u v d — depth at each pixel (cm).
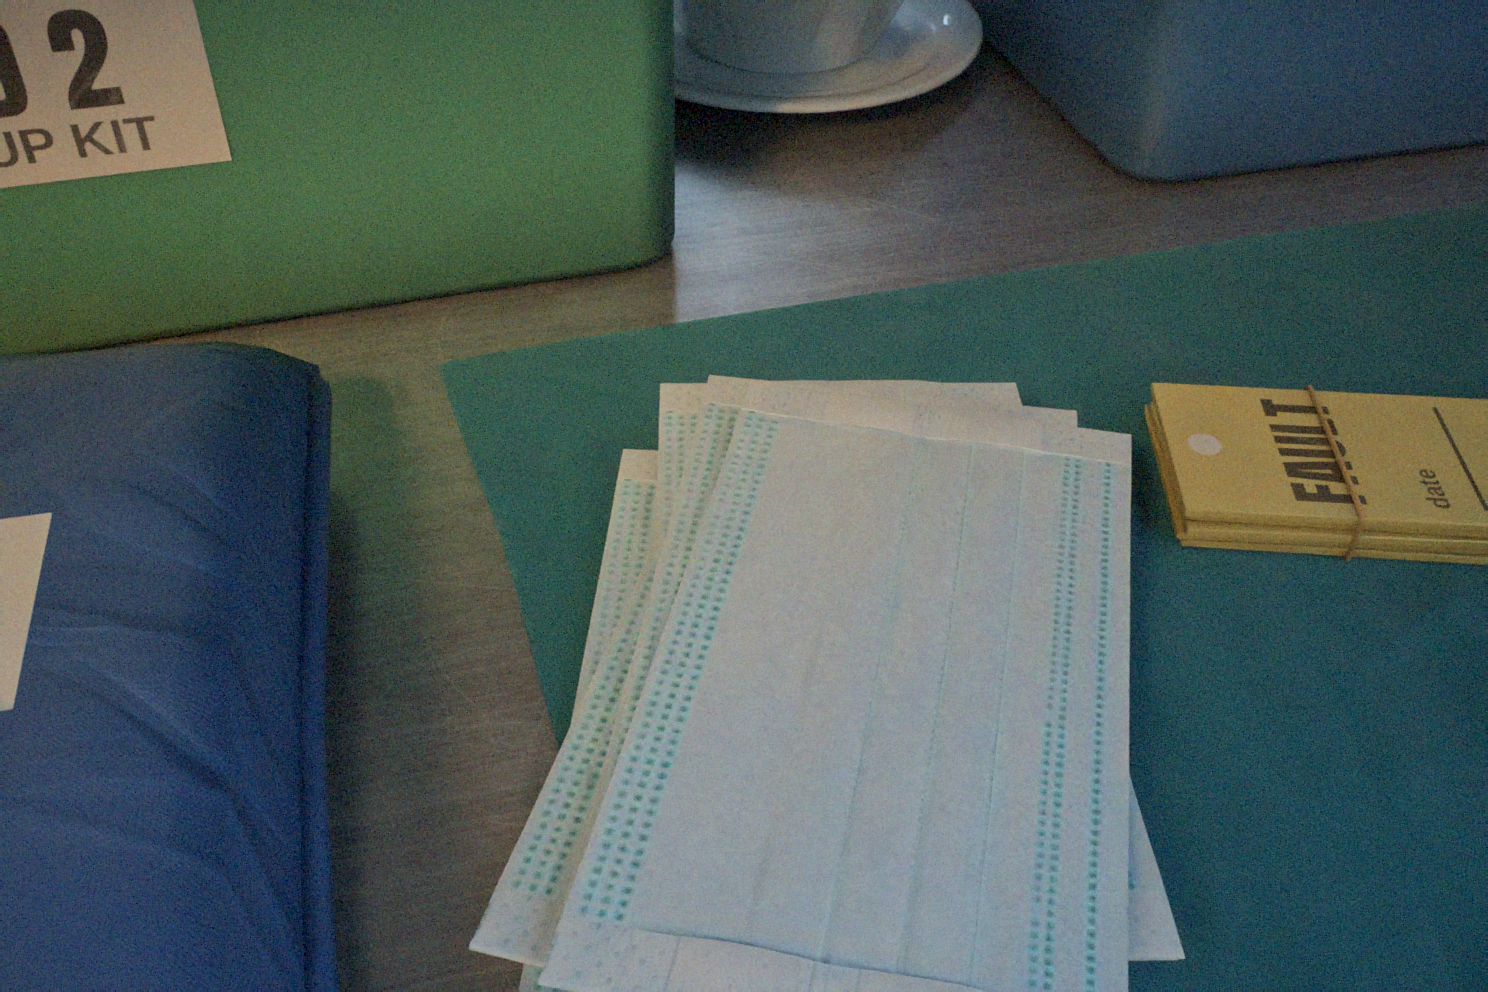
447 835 29.5
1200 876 29.0
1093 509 32.9
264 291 42.6
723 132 54.3
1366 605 35.2
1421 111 52.3
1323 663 33.6
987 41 61.4
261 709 26.8
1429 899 28.7
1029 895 24.9
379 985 26.9
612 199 44.2
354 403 40.7
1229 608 35.0
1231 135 50.7
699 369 42.2
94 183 39.0
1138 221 49.7
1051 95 55.6
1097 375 42.4
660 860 25.3
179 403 31.3
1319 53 49.4
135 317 41.9
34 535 26.2
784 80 56.1
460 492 37.8
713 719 27.8
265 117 39.2
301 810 26.7
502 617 34.3
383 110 40.1
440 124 40.9
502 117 41.4
